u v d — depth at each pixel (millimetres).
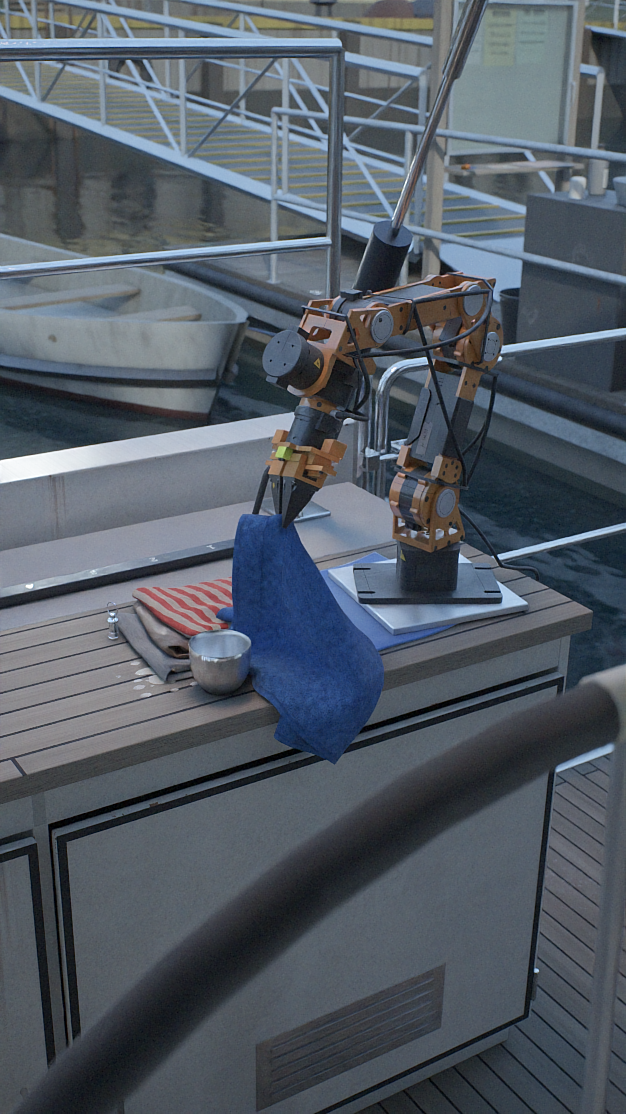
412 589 1900
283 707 1636
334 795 1755
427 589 1901
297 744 1660
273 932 502
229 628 1746
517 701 1887
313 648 1683
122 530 2173
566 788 3031
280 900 505
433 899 1938
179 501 2294
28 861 1525
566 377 6433
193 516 2237
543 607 1915
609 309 6091
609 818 613
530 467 6855
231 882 1708
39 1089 487
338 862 512
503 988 2108
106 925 1621
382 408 2392
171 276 9754
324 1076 1937
